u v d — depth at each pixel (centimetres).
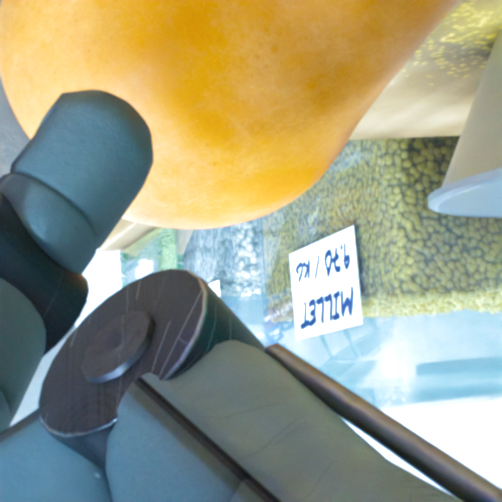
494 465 108.3
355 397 9.1
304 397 8.9
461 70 41.4
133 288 10.5
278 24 19.0
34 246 14.3
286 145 20.5
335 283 66.9
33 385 28.7
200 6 19.1
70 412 9.7
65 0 19.9
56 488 9.8
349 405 9.0
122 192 15.2
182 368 9.3
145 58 19.5
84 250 14.8
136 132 15.3
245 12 19.0
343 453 8.0
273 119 20.0
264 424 8.5
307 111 20.1
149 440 8.7
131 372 9.6
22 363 13.6
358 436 8.5
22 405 28.6
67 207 14.6
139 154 15.3
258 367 9.2
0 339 13.4
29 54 20.5
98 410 9.5
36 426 10.0
